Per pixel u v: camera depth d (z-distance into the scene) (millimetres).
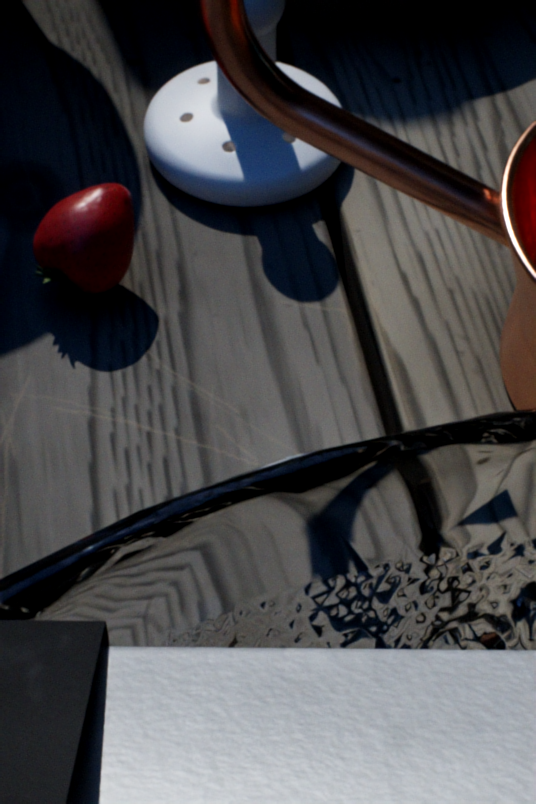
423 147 368
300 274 338
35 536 289
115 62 386
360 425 310
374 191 357
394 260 342
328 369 320
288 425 309
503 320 331
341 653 57
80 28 394
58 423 308
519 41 397
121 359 319
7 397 312
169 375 317
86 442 305
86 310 328
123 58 387
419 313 331
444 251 344
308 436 307
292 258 341
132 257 340
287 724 52
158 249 342
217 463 302
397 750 50
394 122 374
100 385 315
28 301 330
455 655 57
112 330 325
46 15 398
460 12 405
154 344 323
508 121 375
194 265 339
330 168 352
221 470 301
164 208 350
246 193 344
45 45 389
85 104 374
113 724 51
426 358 322
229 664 56
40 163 359
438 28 400
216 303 331
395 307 332
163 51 389
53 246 314
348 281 352
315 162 348
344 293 335
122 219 317
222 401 313
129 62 385
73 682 50
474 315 331
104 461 302
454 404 314
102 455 303
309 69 386
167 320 327
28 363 318
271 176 344
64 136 366
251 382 316
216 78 362
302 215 350
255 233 346
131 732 51
